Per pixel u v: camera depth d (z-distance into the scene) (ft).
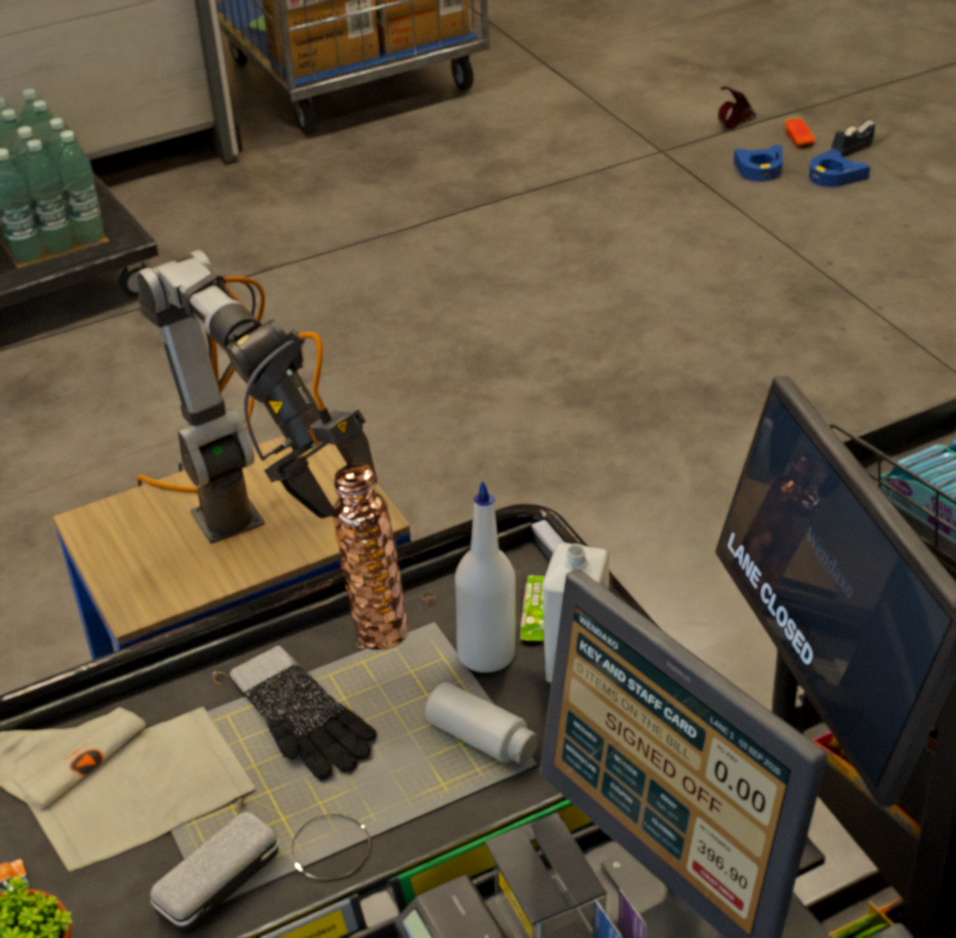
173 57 16.384
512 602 7.169
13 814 6.834
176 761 6.997
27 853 6.671
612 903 6.351
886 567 5.141
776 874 5.276
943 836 6.012
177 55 16.392
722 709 5.241
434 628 7.570
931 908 6.262
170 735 7.116
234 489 7.914
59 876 6.573
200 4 16.060
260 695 7.237
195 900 6.278
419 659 7.418
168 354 7.638
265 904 6.421
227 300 6.956
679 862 5.660
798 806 5.094
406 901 6.315
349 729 7.106
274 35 17.346
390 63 17.437
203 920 6.376
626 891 6.360
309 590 7.726
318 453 8.538
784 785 5.110
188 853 6.621
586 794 5.988
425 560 7.958
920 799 6.295
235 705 7.248
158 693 7.340
